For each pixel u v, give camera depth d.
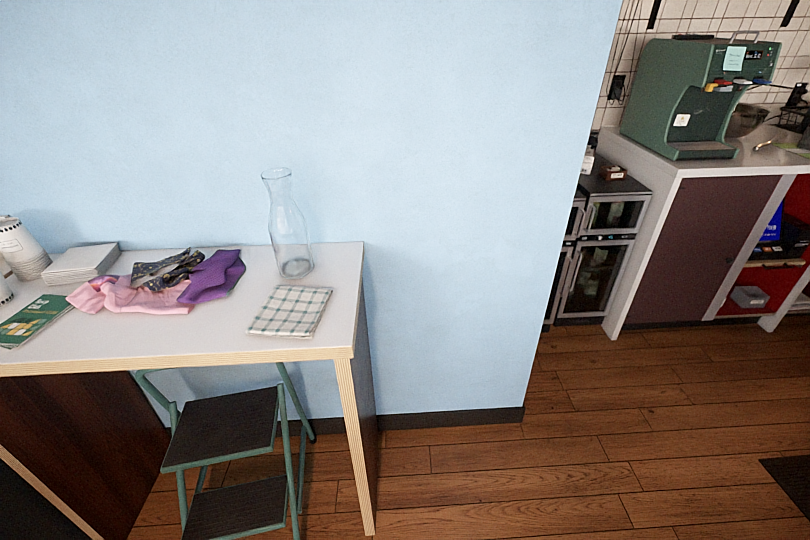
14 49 0.782
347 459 1.488
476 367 1.415
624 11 1.740
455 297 1.220
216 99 0.857
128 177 0.943
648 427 1.586
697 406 1.667
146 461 1.380
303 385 1.415
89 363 0.729
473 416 1.565
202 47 0.799
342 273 0.949
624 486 1.392
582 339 2.012
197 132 0.894
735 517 1.303
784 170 1.510
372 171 0.971
